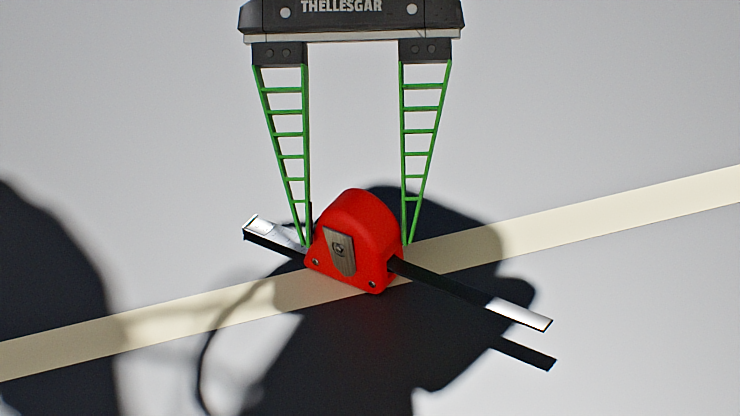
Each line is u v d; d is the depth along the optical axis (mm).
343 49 1147
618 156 1041
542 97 1090
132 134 1098
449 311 954
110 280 997
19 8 1217
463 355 928
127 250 1015
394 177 1044
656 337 926
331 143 1074
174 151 1081
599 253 979
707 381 900
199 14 1192
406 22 939
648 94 1084
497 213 1012
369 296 969
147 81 1139
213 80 1134
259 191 1045
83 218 1040
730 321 931
